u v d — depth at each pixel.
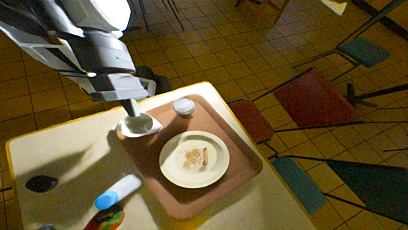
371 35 1.864
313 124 0.535
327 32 1.802
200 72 1.372
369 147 1.229
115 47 0.202
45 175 0.332
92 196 0.324
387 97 1.470
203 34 1.579
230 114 0.437
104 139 0.375
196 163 0.367
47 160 0.344
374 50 1.079
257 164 0.369
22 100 1.108
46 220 0.301
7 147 0.347
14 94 1.120
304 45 1.667
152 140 0.382
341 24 1.897
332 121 0.467
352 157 1.178
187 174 0.353
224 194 0.332
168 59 1.400
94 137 0.374
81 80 0.477
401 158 1.216
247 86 1.360
